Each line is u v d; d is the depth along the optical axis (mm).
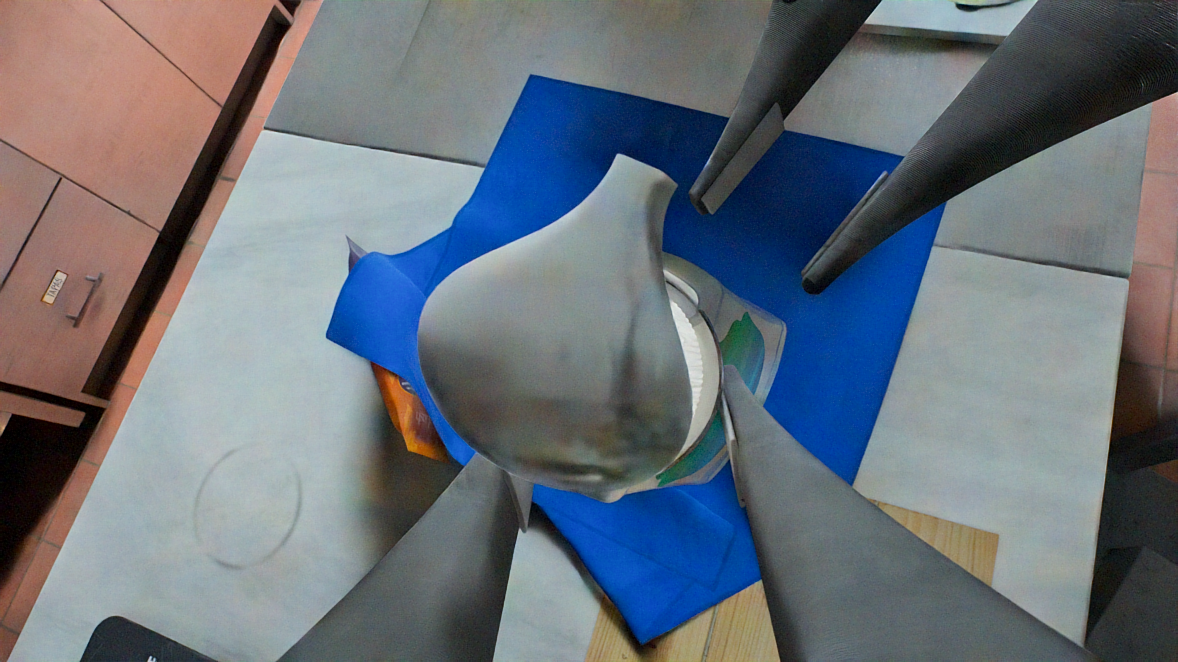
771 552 97
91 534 644
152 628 601
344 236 685
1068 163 549
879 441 517
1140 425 1251
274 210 715
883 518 96
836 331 547
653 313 90
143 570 620
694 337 120
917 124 588
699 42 663
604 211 92
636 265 90
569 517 543
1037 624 77
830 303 555
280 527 604
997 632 76
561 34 703
